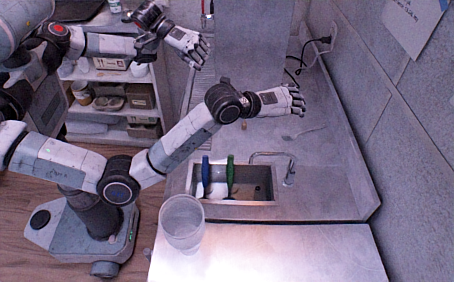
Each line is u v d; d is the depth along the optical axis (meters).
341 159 0.855
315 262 0.610
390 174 0.633
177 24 1.530
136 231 1.419
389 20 0.654
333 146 0.899
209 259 0.621
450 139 0.452
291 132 0.954
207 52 0.753
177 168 0.837
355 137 0.844
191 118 0.587
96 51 0.899
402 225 0.569
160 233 0.671
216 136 0.943
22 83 0.604
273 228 0.683
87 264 1.270
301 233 0.669
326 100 1.031
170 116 1.882
